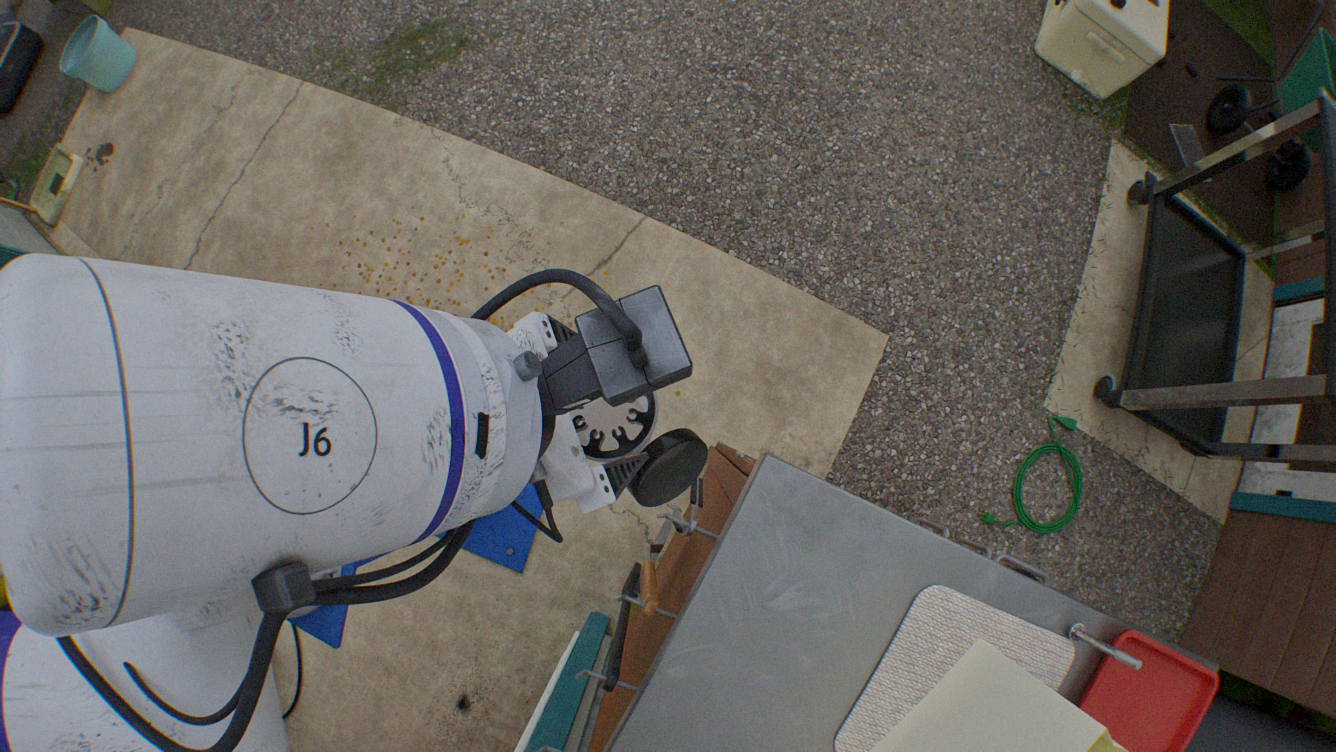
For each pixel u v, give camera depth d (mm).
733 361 1466
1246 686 1389
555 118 1511
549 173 1498
